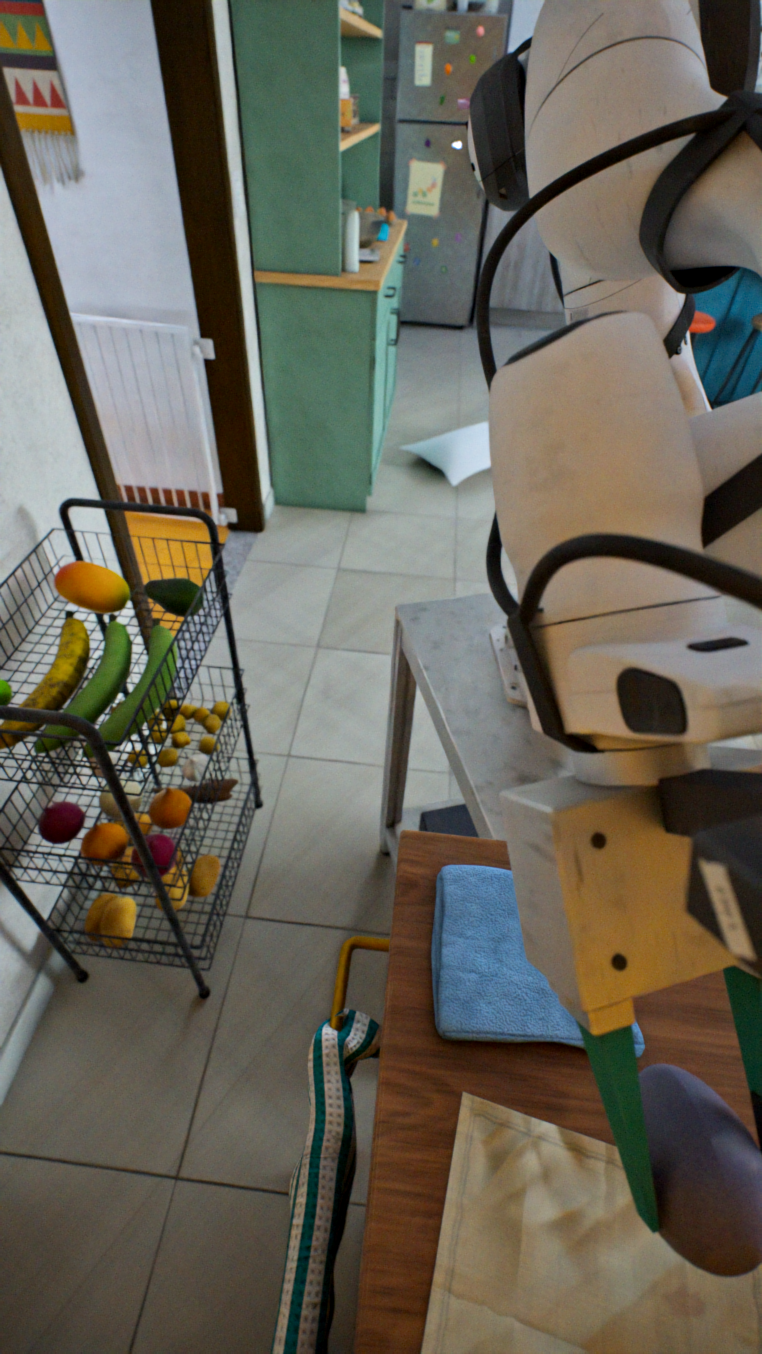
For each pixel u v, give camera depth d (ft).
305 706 6.115
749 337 9.816
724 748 0.985
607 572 0.798
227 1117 3.695
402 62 12.288
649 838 0.815
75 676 2.993
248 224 6.692
